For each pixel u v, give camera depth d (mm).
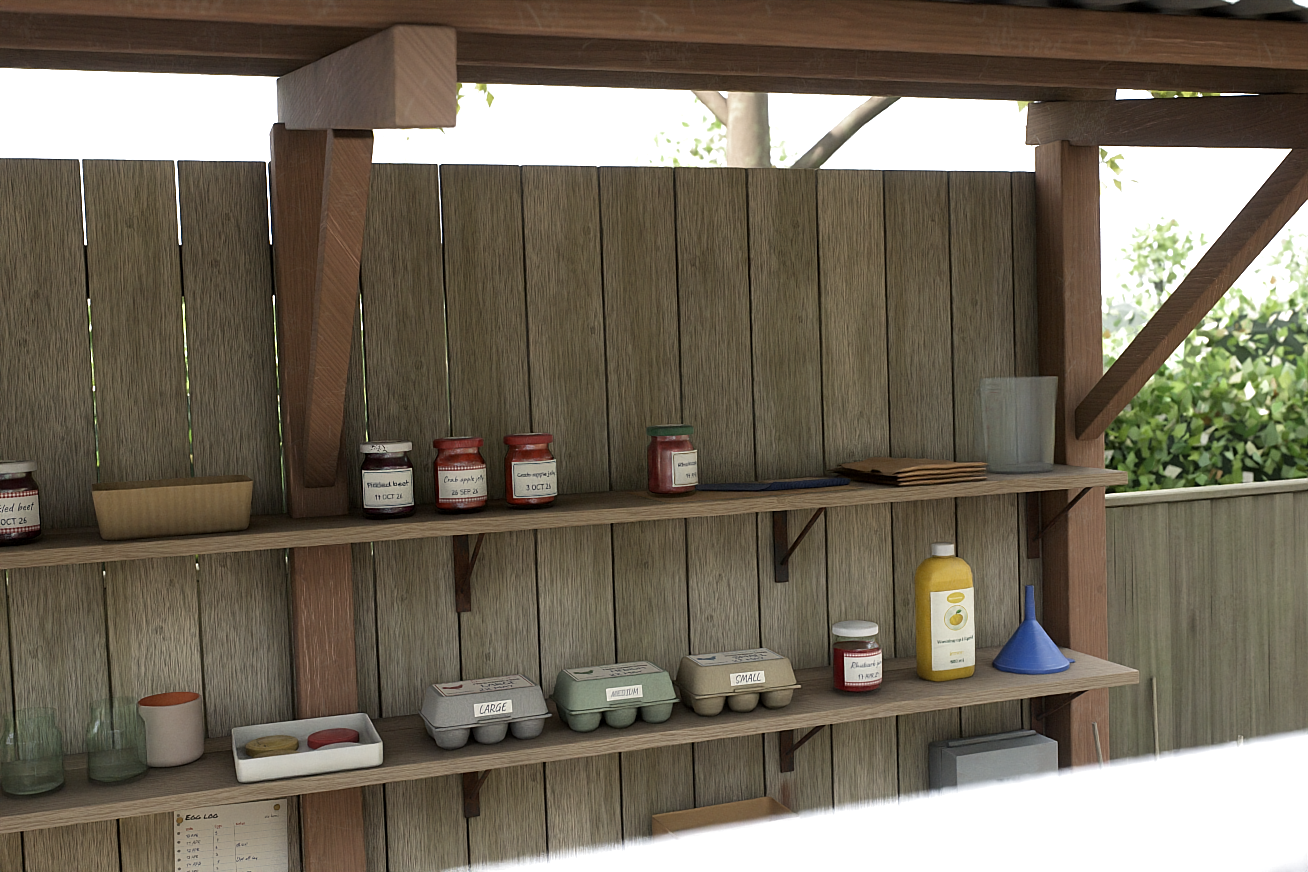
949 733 2294
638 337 2086
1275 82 1828
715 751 2156
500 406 2020
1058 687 2062
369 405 1958
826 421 2195
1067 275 2243
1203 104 1943
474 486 1830
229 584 1906
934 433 2261
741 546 2156
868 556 2230
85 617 1847
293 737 1832
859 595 2228
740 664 1932
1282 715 2660
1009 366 2302
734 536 2151
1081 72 1727
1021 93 2271
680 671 1977
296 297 1846
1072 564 2270
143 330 1855
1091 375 2267
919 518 2259
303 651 1868
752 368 2154
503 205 2009
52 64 1793
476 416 2009
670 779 2133
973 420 2283
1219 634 2610
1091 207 2253
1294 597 2667
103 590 1854
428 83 983
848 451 2210
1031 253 2307
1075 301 2251
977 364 2281
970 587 2095
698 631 2138
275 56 1418
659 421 2103
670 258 2098
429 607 1998
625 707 1867
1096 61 1732
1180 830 246
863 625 2022
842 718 1945
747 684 1928
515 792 2052
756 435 2157
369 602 1970
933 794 2270
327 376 1664
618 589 2092
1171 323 2031
